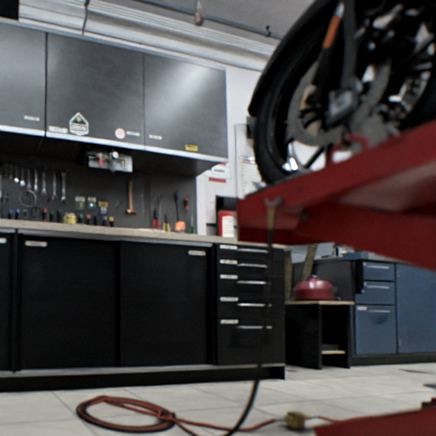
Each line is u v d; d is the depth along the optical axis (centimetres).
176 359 188.6
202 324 193.3
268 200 91.8
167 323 187.9
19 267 166.5
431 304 275.9
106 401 151.8
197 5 97.2
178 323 189.6
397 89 97.7
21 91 218.1
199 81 251.3
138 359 183.0
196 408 144.3
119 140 233.6
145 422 125.7
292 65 115.4
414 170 62.3
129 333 182.3
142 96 239.2
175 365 191.1
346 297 259.6
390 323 263.3
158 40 289.3
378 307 260.6
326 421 126.6
